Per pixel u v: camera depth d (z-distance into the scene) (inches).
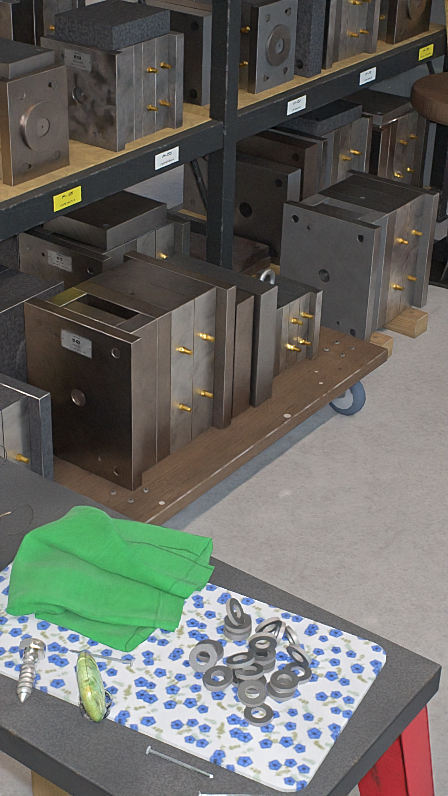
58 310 87.54
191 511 98.06
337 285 117.01
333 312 118.49
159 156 102.97
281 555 93.61
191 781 43.44
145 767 43.92
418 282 124.59
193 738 44.94
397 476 103.16
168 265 94.53
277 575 91.55
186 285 91.64
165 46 103.20
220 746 44.65
